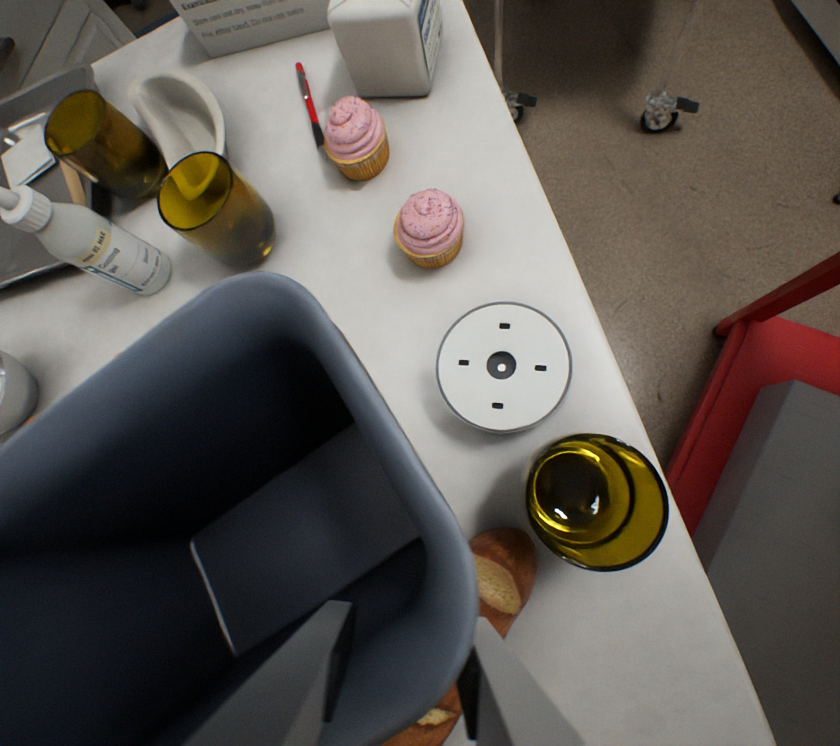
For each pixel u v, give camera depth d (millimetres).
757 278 1020
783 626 685
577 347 322
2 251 502
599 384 313
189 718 151
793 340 846
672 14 1206
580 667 281
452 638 91
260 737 57
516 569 266
